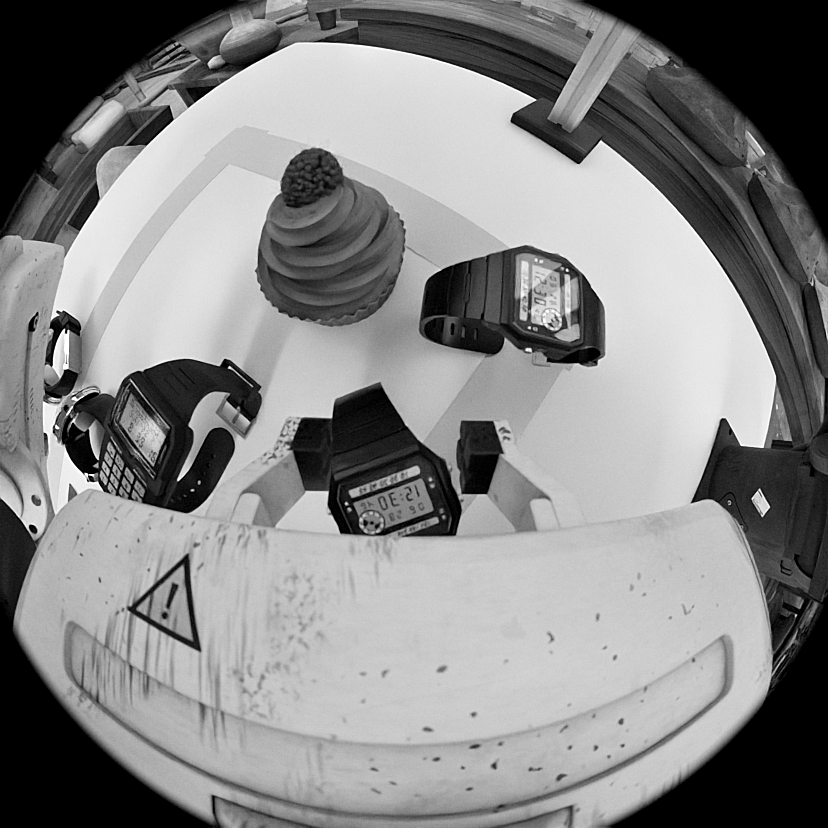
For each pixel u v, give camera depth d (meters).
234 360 0.140
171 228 0.135
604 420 0.148
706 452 0.152
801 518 0.058
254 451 0.141
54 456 0.132
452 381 0.144
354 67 0.137
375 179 0.140
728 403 0.153
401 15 0.139
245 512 0.064
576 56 0.135
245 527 0.054
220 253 0.138
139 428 0.074
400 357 0.143
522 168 0.144
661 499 0.151
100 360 0.135
